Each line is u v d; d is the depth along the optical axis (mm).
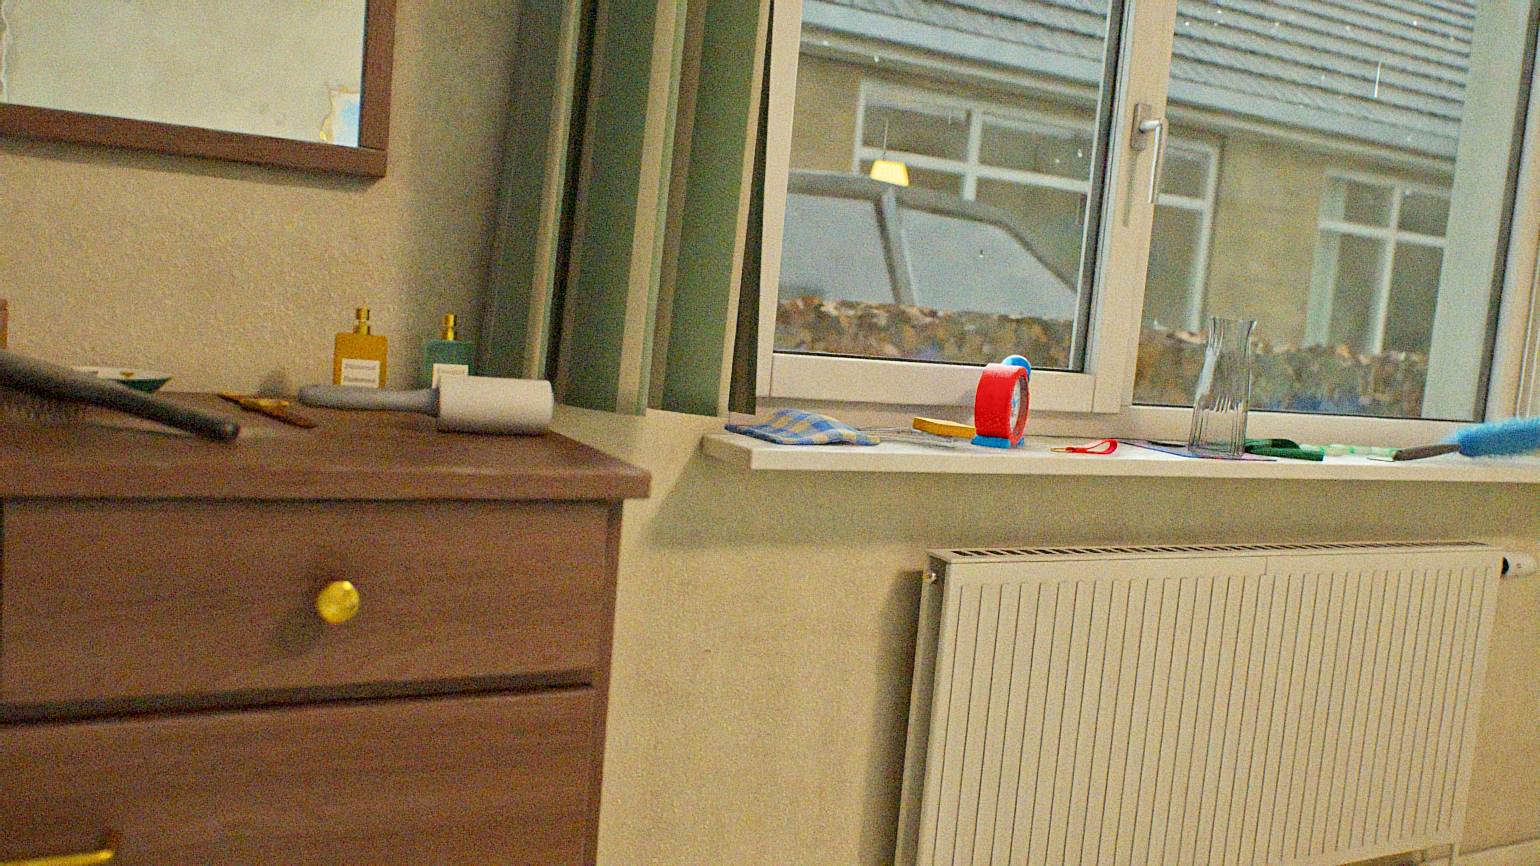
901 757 1817
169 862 900
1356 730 2108
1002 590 1724
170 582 877
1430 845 2248
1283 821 2057
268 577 907
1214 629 1927
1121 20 1968
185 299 1316
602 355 1331
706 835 1685
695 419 1601
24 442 893
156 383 1178
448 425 1148
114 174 1272
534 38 1333
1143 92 1966
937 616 1746
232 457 907
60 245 1258
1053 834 1824
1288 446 2071
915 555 1783
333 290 1382
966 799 1742
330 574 926
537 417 1167
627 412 1325
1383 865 2364
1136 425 2076
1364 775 2133
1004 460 1657
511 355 1351
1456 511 2330
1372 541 2231
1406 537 2273
